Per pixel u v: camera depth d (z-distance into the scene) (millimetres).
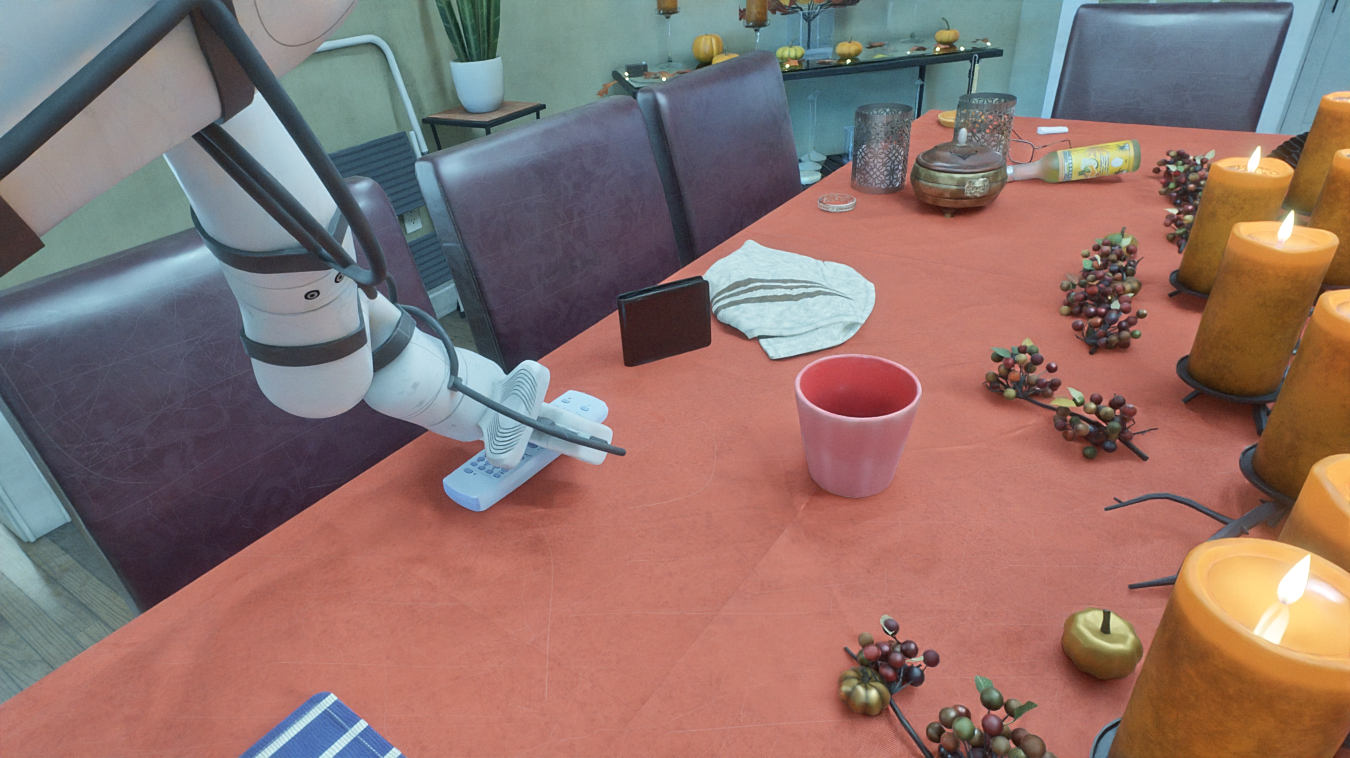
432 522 680
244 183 309
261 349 443
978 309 962
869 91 3116
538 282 1013
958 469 694
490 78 2431
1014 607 555
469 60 2455
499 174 962
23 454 1819
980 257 1102
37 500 1866
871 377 695
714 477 708
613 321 1000
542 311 1022
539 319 1020
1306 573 341
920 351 882
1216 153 1448
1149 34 1673
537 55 2784
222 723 516
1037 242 1135
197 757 495
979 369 839
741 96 1360
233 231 359
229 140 278
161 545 688
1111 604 552
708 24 2856
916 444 730
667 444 758
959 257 1107
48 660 1549
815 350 891
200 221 366
